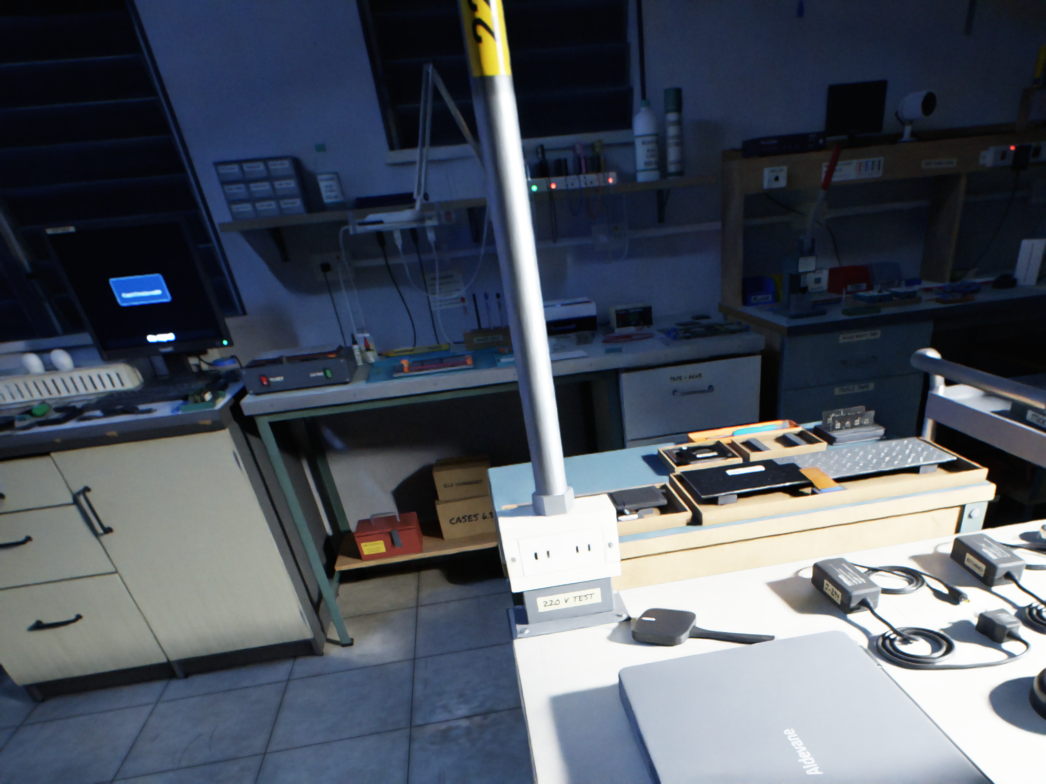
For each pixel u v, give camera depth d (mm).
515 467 1101
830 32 2166
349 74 2007
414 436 2608
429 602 2622
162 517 1977
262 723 2071
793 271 2115
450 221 2110
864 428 1072
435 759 1873
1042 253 2232
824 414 1088
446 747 1910
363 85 2026
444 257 2289
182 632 2185
